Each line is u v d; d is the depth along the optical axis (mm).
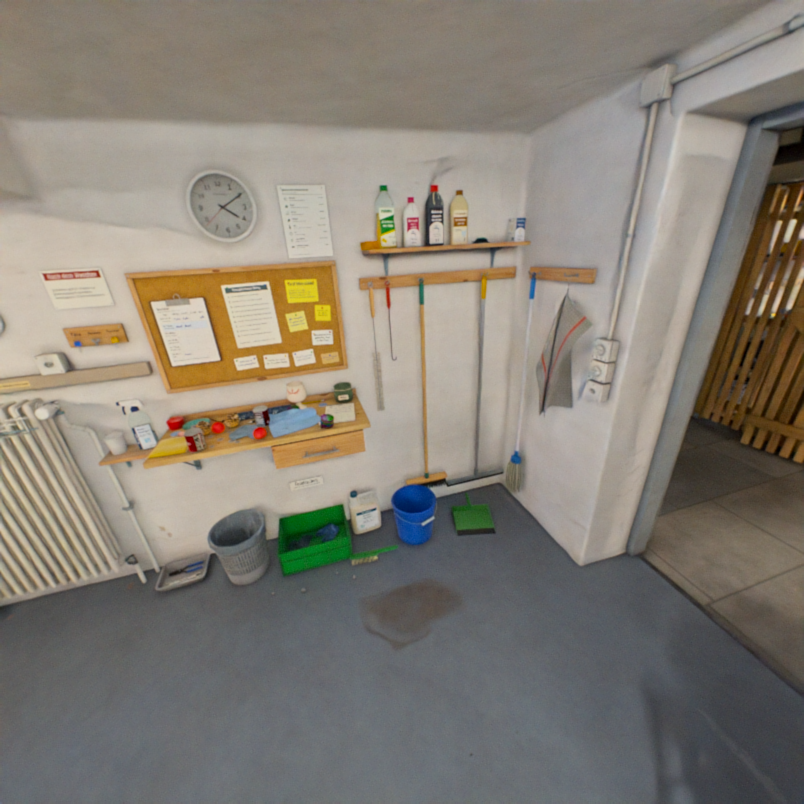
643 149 1181
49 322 1449
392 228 1599
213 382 1718
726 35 937
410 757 1200
